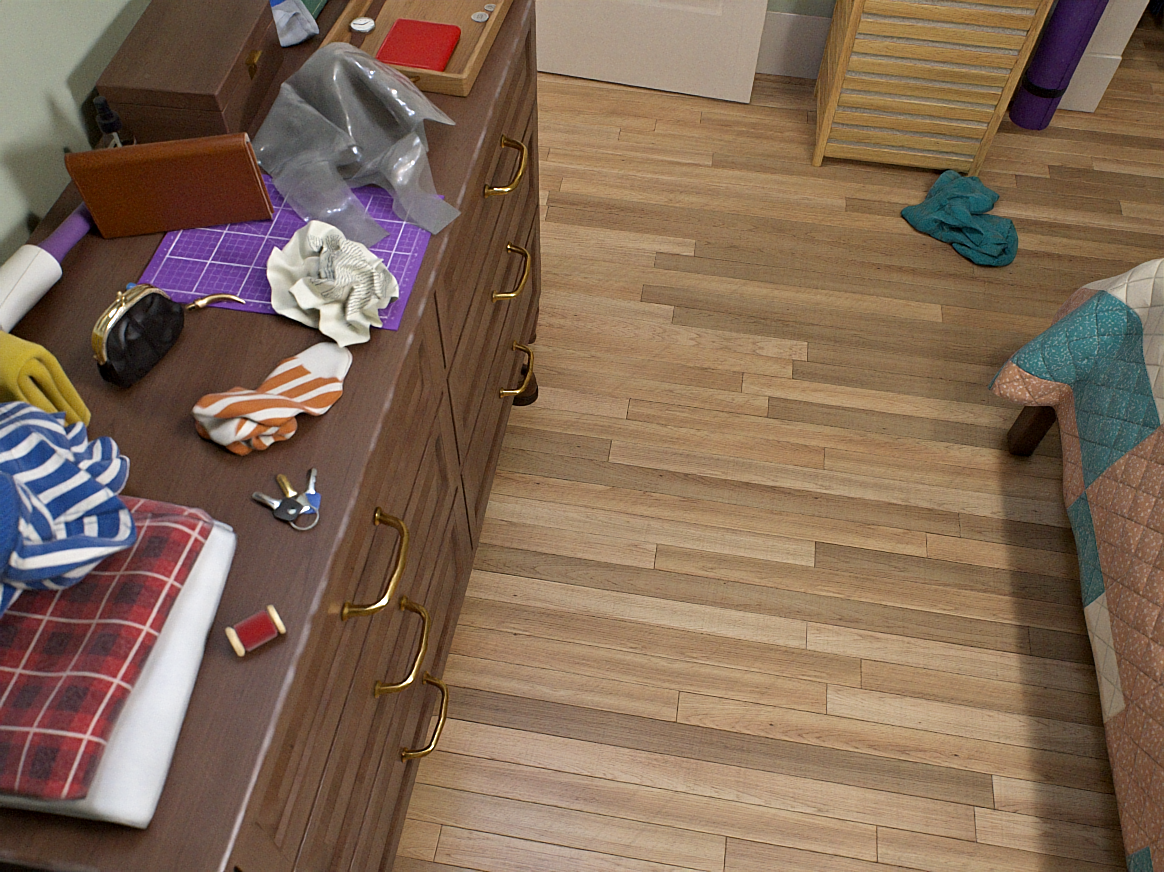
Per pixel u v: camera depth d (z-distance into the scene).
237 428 0.913
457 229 1.236
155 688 0.764
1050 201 2.490
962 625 1.788
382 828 1.300
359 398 0.986
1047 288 2.305
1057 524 1.920
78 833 0.736
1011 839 1.569
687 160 2.558
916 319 2.240
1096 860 1.552
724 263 2.335
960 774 1.628
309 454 0.944
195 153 1.043
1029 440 1.967
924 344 2.194
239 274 1.082
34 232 1.119
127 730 0.742
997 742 1.663
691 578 1.835
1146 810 1.307
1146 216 2.463
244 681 0.808
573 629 1.769
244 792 0.756
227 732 0.783
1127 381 1.568
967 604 1.814
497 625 1.771
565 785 1.605
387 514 1.050
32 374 0.860
